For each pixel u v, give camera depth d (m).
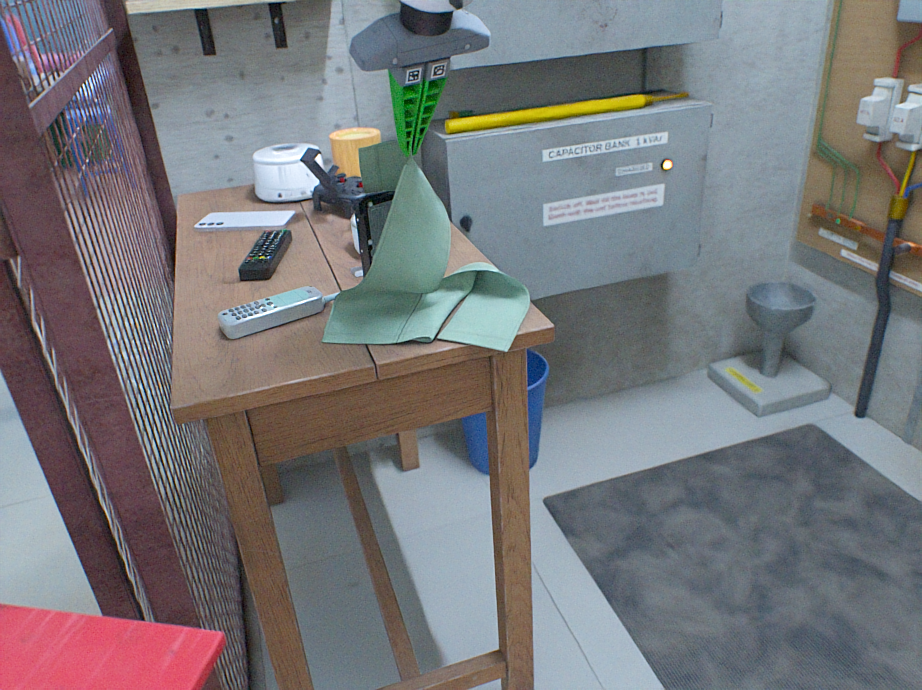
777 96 1.919
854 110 1.801
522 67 1.670
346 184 1.332
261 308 0.940
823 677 1.318
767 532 1.637
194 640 0.520
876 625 1.407
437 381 0.929
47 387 0.628
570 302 1.993
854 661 1.342
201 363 0.870
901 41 1.642
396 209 0.858
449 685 1.189
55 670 0.505
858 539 1.603
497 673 1.214
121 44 1.398
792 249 2.147
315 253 1.163
